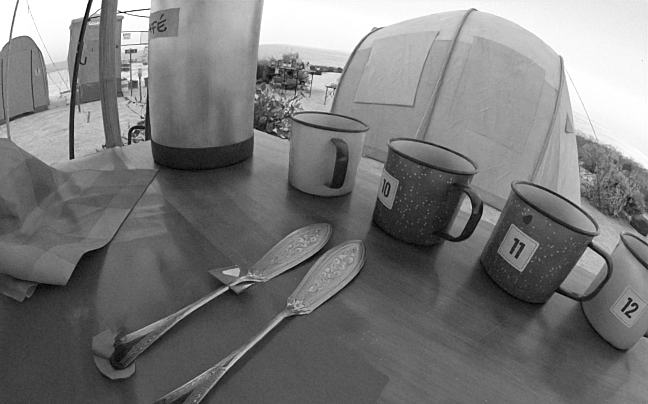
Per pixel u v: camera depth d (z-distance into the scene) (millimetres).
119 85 4639
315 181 282
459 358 138
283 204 266
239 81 284
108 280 139
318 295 167
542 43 1910
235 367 116
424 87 2295
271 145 426
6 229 125
